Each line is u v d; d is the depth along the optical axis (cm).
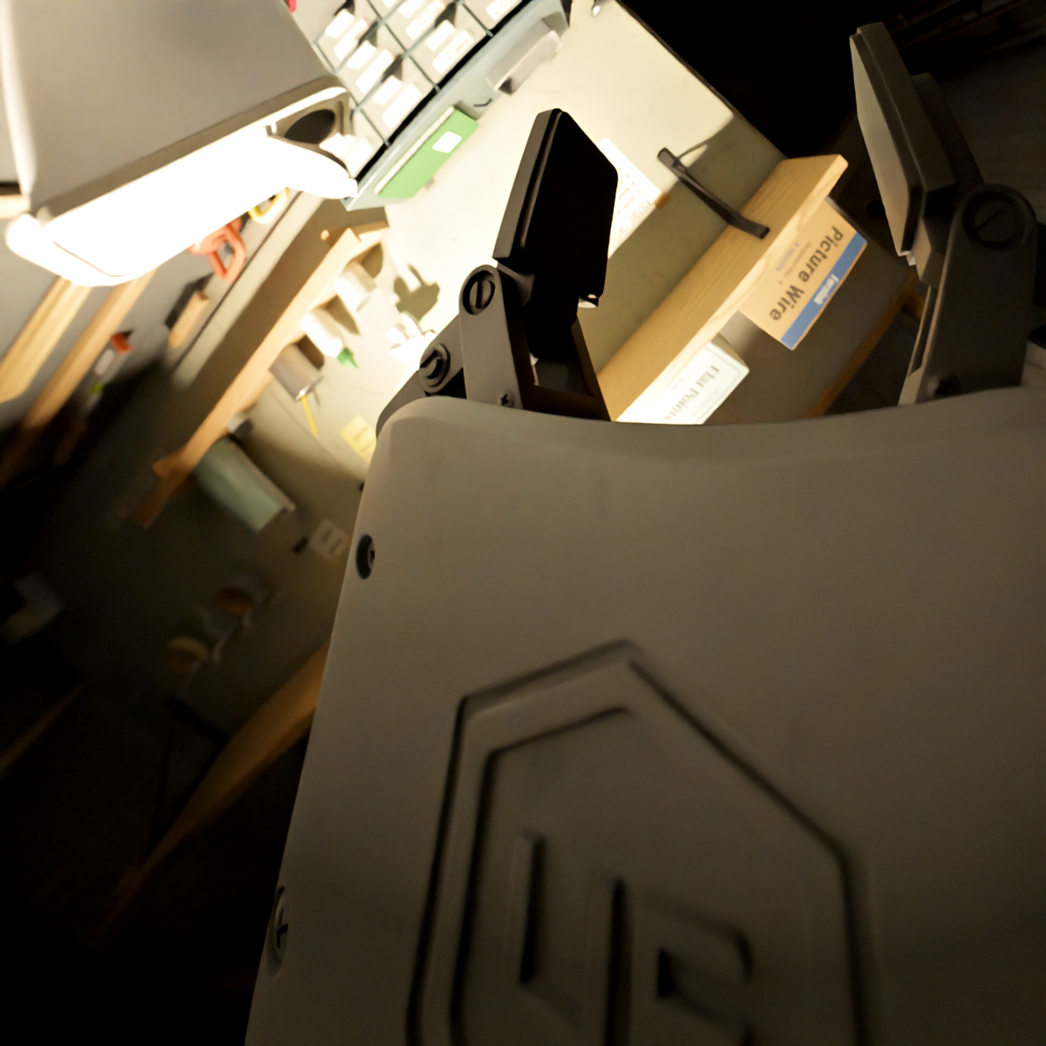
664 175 71.2
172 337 35.2
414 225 58.7
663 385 44.4
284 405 43.1
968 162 5.9
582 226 8.9
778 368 70.2
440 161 58.1
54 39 9.7
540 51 65.7
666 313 60.5
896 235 7.1
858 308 76.3
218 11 19.4
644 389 44.1
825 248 55.8
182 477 26.6
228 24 19.7
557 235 7.9
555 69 70.1
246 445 38.2
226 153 16.9
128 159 11.1
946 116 6.6
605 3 72.5
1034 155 153.9
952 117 6.5
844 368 72.5
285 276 49.3
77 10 11.2
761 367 69.6
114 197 10.0
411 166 49.6
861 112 9.0
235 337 43.0
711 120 75.0
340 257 45.2
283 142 20.4
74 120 9.5
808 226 55.8
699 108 75.0
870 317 76.5
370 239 52.5
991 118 202.3
